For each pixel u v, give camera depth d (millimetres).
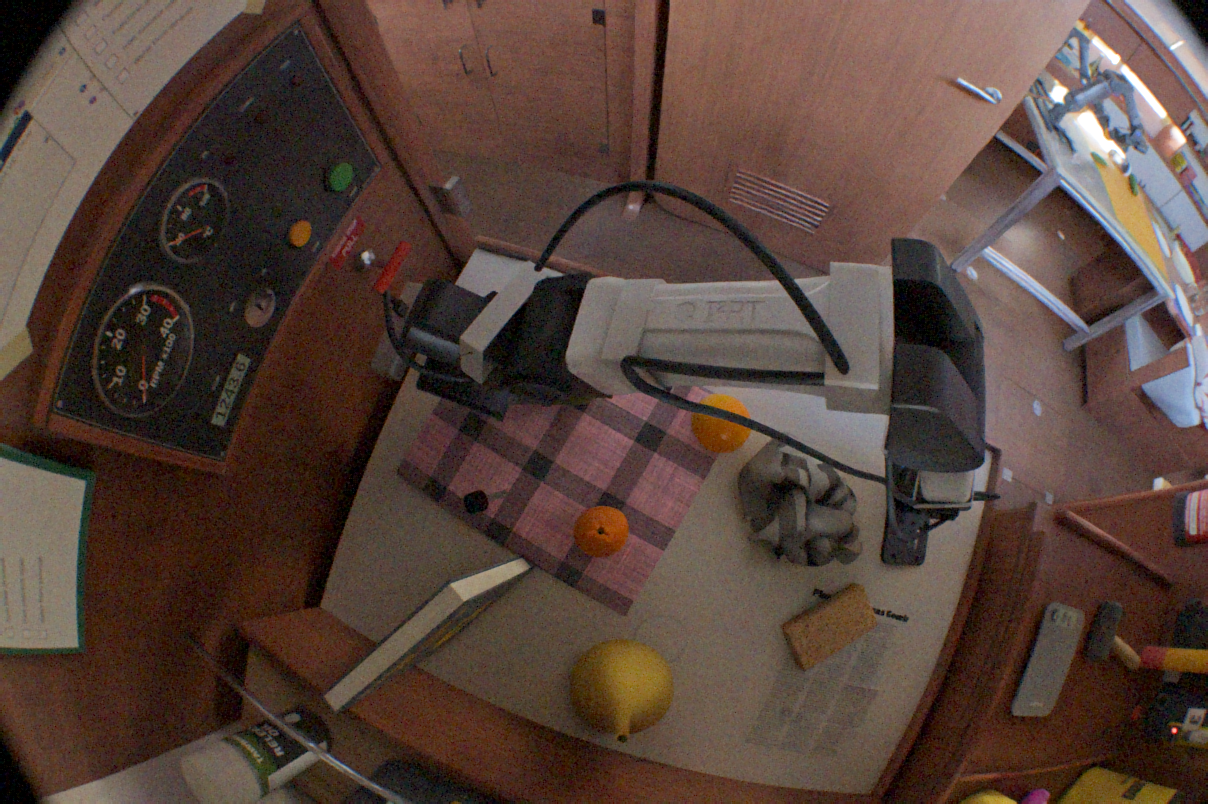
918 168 907
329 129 258
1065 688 378
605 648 476
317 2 177
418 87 1295
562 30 952
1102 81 518
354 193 328
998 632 420
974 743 352
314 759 296
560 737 458
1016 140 1697
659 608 511
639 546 524
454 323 307
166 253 165
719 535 529
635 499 535
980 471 543
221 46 133
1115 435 1416
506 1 862
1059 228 1706
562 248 1566
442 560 520
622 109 1225
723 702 485
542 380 297
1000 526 508
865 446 551
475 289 593
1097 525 737
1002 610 433
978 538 515
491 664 494
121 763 127
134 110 98
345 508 567
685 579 518
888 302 187
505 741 401
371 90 297
